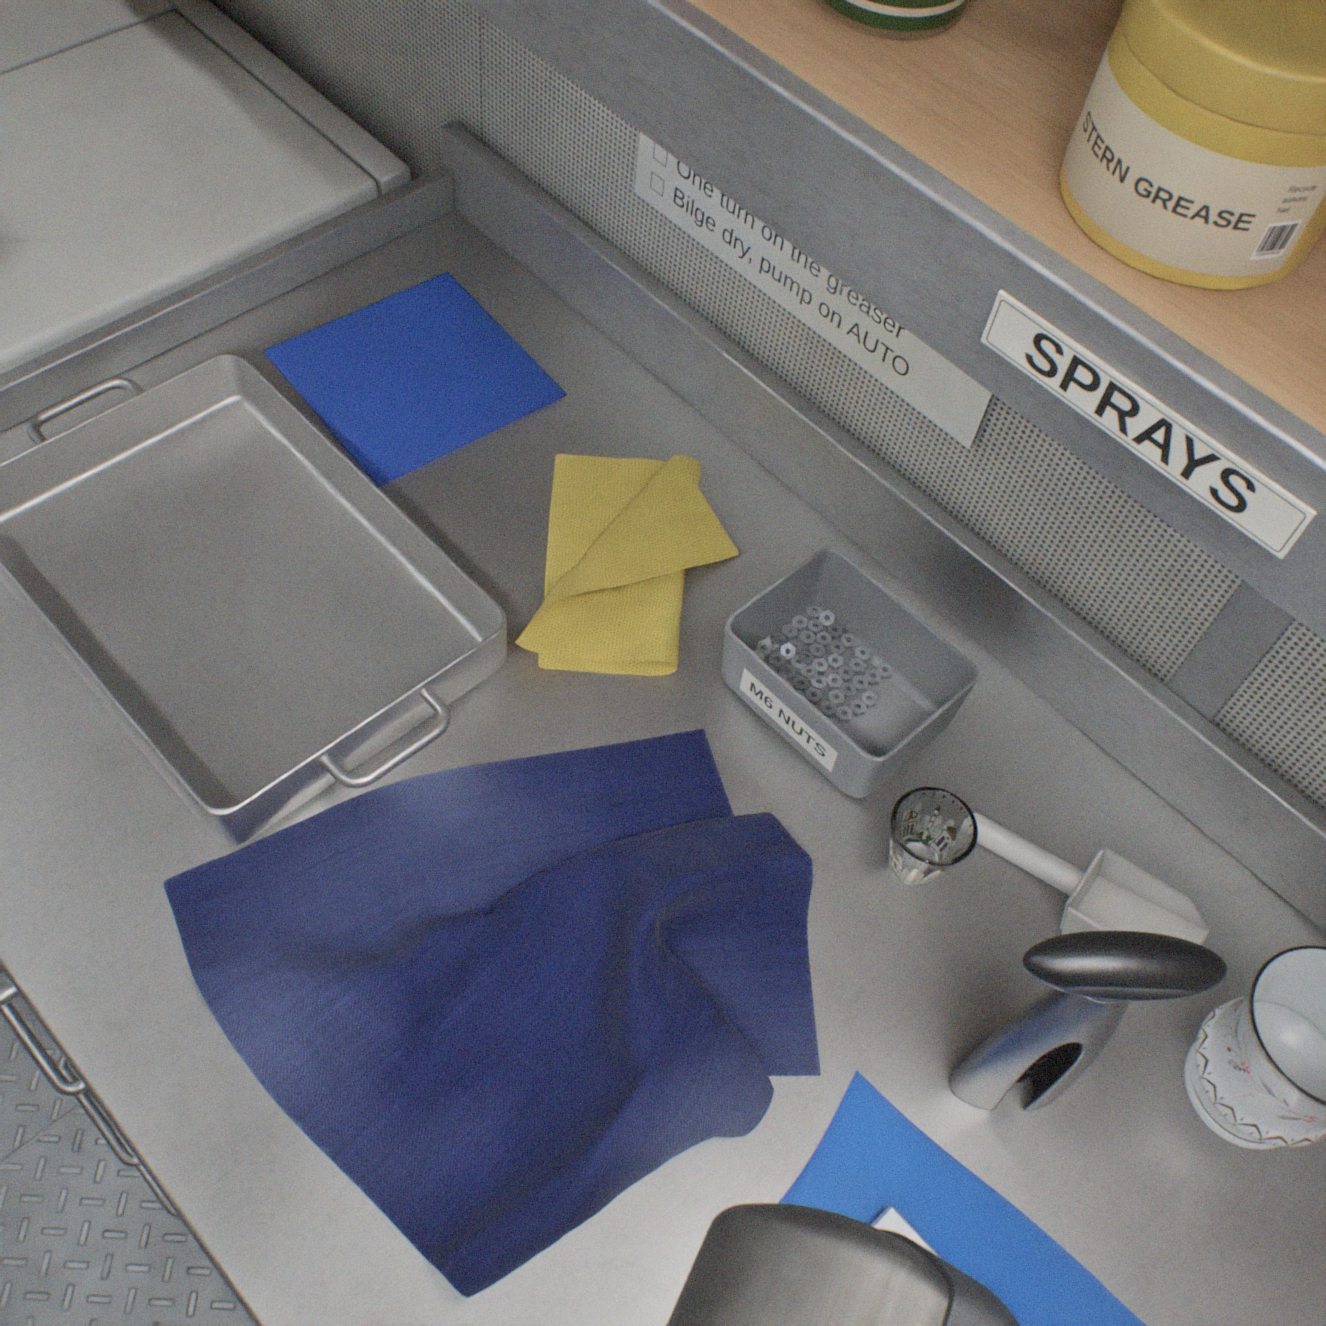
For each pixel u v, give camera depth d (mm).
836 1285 301
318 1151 706
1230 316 492
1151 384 428
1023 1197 725
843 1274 302
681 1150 702
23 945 752
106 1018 734
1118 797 866
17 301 1019
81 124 1137
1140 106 465
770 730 871
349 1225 688
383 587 902
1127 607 823
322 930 770
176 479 936
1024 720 892
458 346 1031
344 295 1053
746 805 839
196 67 1193
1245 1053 697
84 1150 1539
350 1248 682
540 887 780
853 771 818
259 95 1179
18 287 1027
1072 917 791
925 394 844
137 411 927
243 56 1207
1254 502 421
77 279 1038
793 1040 759
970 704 895
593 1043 740
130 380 932
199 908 770
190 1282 1475
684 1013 721
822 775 856
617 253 1003
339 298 1051
